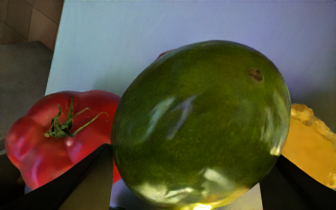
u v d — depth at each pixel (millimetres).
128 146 84
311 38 178
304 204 69
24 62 1535
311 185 75
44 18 1680
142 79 84
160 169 77
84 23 270
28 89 1384
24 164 215
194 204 83
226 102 67
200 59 72
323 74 179
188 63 72
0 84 1347
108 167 104
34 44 1699
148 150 77
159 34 232
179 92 71
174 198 83
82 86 291
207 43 76
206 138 68
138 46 245
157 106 74
